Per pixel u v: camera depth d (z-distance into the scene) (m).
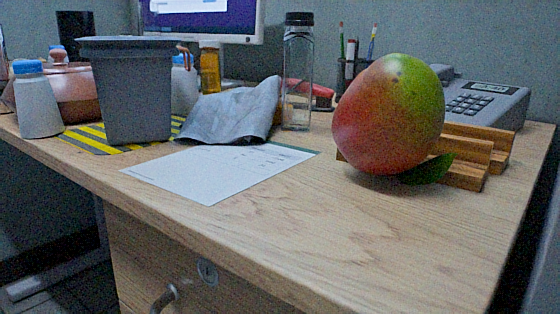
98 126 0.612
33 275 1.405
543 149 0.539
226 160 0.467
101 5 1.397
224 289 0.340
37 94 0.529
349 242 0.293
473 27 0.749
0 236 1.305
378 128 0.345
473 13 0.743
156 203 0.351
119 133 0.503
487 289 0.240
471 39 0.757
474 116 0.583
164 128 0.524
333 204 0.356
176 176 0.414
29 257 1.393
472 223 0.324
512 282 0.824
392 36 0.859
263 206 0.350
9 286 1.339
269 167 0.446
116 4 1.440
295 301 0.253
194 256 0.358
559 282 0.218
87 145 0.514
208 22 0.946
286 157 0.482
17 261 1.361
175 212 0.335
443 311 0.221
